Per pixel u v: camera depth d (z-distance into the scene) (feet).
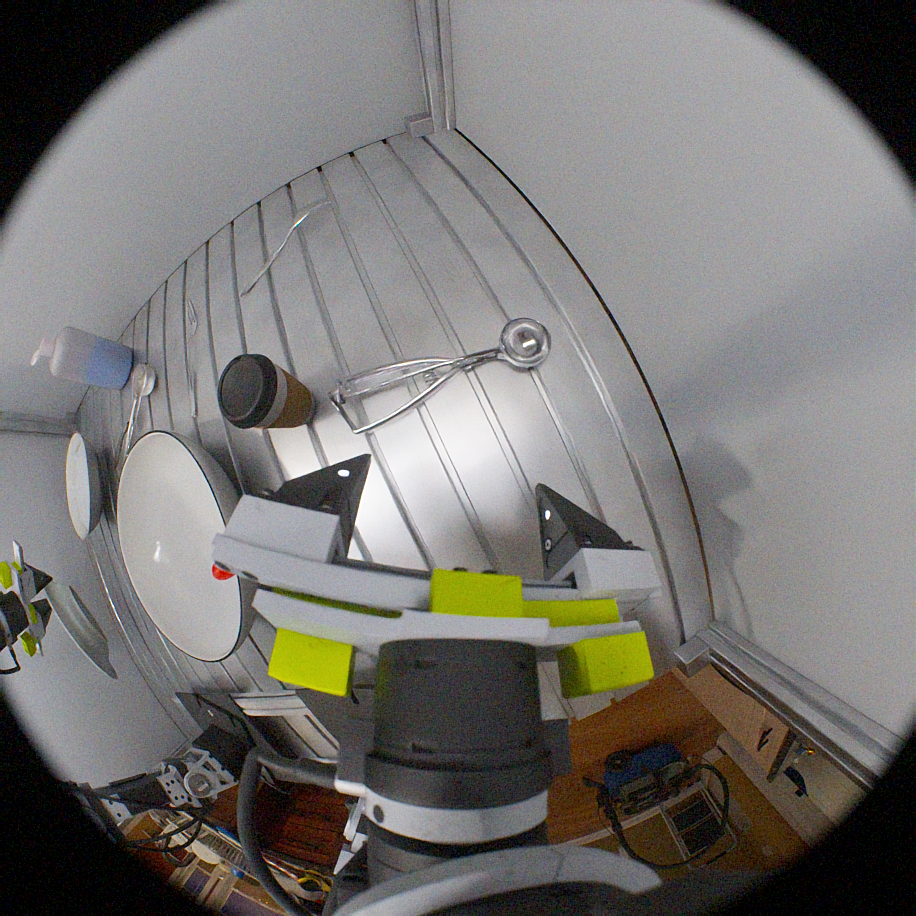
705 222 0.407
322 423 1.005
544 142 0.663
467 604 0.269
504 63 0.421
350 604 0.288
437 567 0.993
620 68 0.216
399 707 0.208
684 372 0.771
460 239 1.015
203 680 0.996
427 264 1.009
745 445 0.620
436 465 0.997
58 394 0.752
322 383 1.007
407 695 0.214
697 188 0.358
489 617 0.263
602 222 0.735
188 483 0.975
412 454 0.999
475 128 0.901
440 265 1.008
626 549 0.422
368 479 0.999
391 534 0.996
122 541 0.766
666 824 2.541
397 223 1.015
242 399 0.662
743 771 2.051
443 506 0.995
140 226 0.586
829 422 0.317
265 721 1.006
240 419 0.657
